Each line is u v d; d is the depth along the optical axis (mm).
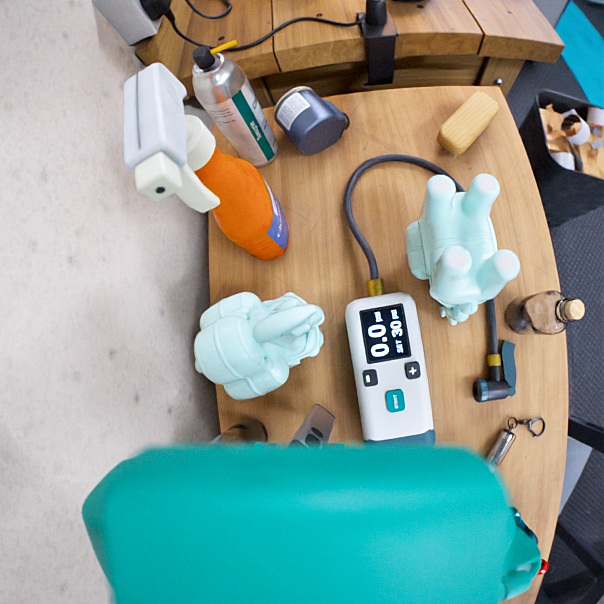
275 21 327
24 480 132
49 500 146
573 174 615
